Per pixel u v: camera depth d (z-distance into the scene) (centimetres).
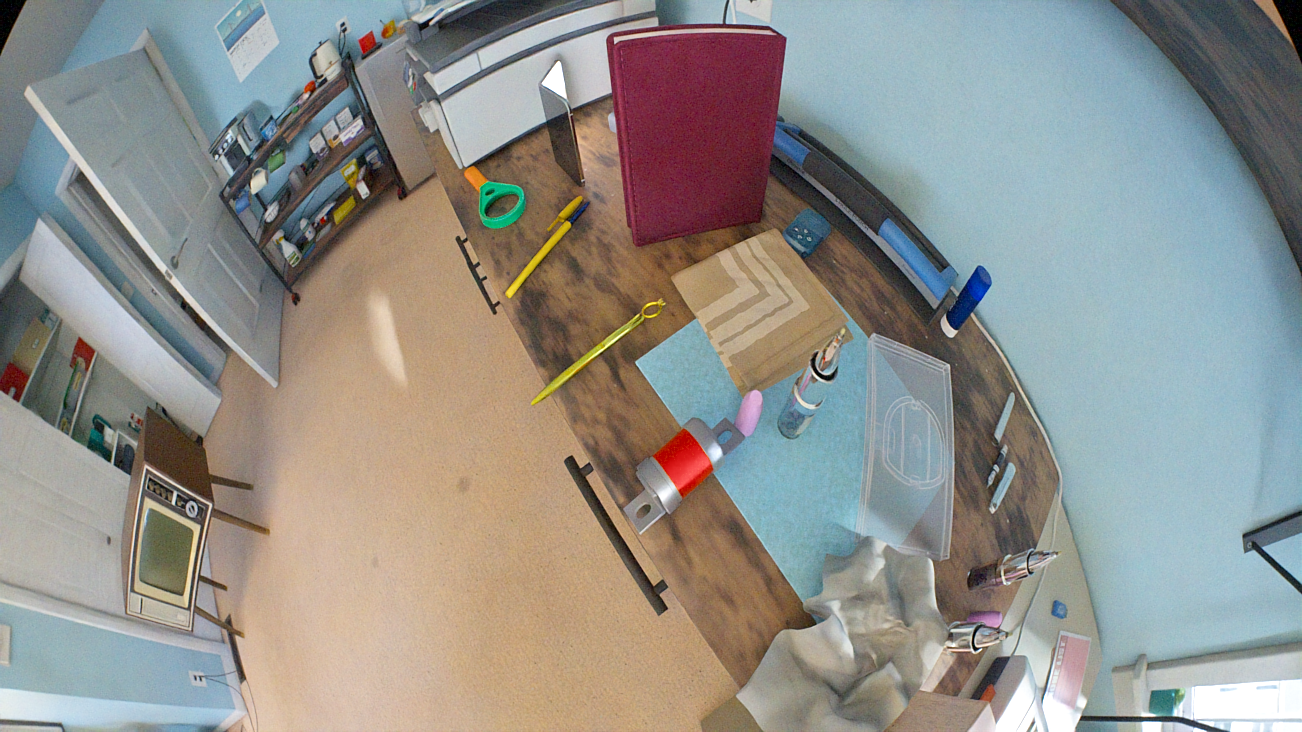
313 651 88.5
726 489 31.5
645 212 36.8
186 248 52.8
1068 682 18.4
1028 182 20.3
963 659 23.9
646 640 93.8
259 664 81.3
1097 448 21.5
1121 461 17.0
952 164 29.5
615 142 48.5
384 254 150.0
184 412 100.7
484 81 39.0
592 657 92.7
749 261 38.9
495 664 91.9
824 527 29.9
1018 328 31.2
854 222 40.4
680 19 49.9
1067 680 18.6
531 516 106.4
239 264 103.8
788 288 37.3
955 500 29.6
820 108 42.5
